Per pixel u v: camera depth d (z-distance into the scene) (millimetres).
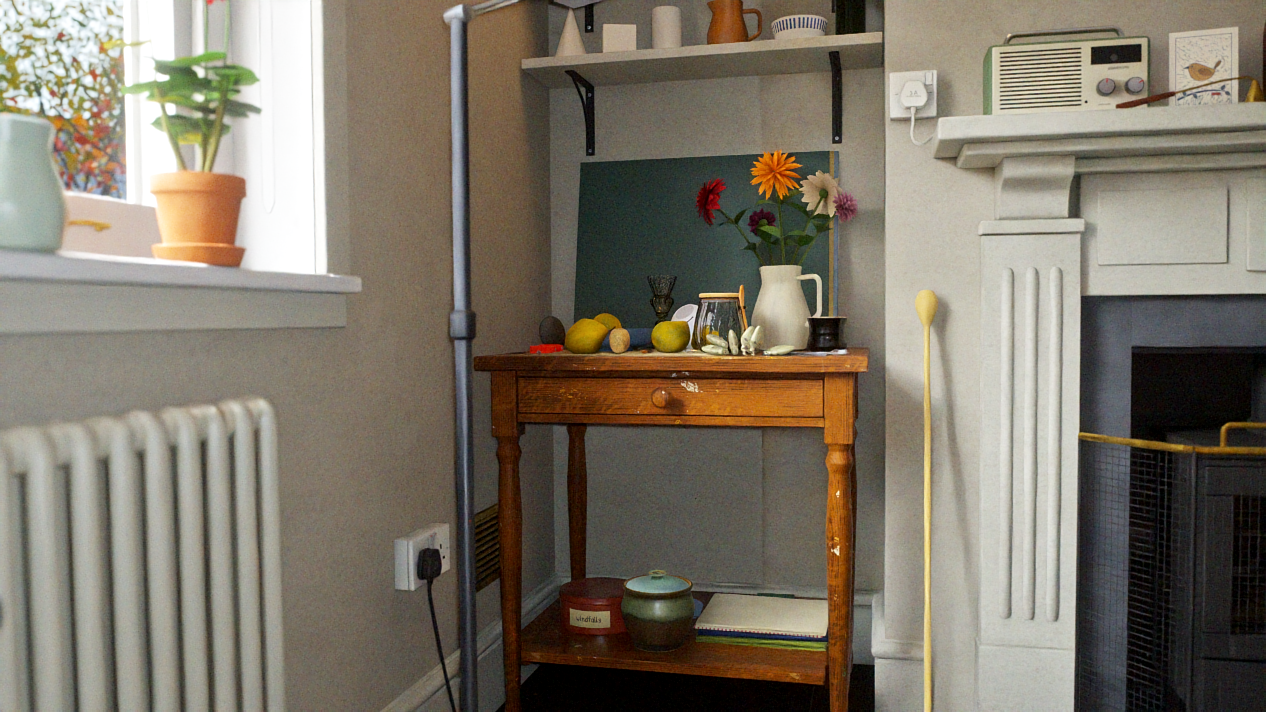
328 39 1379
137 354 1048
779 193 1835
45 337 929
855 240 2222
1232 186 1688
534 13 2277
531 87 2259
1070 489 1760
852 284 2228
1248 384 1995
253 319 1221
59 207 890
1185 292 1713
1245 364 1995
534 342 2282
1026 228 1751
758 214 2106
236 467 1077
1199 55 1639
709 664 1803
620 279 2292
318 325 1365
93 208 1176
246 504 1080
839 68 2181
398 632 1628
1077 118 1589
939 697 1879
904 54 1846
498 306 2063
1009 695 1788
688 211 2276
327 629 1415
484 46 1985
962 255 1836
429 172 1741
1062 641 1774
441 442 1791
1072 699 1762
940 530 1866
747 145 2272
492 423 1875
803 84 2236
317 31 1366
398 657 1628
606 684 2131
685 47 2085
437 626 1644
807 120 2237
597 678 2167
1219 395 2009
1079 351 1747
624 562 2386
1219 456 1639
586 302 2305
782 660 1820
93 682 863
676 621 1854
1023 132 1610
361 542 1511
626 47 2172
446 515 1812
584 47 2356
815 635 1878
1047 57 1674
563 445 2411
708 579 2337
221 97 1130
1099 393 1775
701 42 2288
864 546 2245
